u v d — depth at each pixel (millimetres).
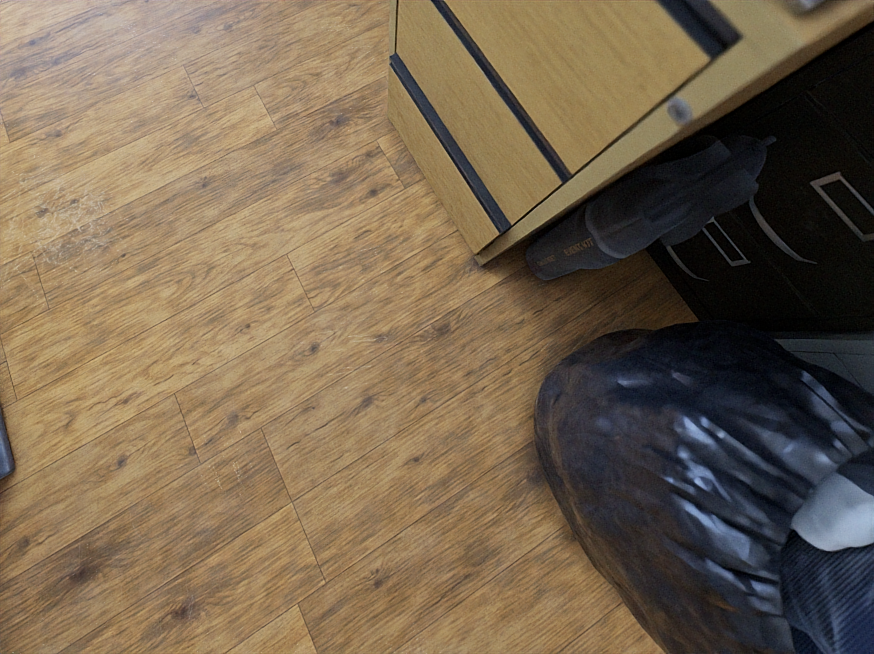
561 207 694
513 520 1086
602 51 463
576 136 574
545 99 597
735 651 627
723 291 1103
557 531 1079
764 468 612
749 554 585
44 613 1024
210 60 1507
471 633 1016
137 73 1489
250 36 1538
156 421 1153
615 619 1025
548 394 1065
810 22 303
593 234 864
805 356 960
